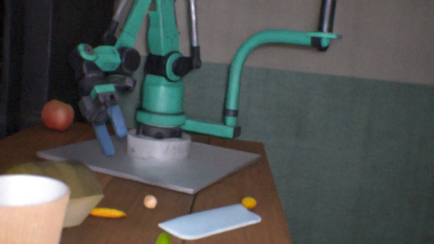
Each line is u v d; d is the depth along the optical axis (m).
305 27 2.107
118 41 1.009
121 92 2.175
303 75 2.133
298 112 2.157
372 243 2.228
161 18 1.047
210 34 2.126
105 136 0.900
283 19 2.105
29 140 1.185
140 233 0.706
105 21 2.017
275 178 2.203
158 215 0.783
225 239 0.715
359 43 2.107
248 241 0.716
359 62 2.119
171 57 1.069
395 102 2.134
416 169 2.172
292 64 2.131
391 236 2.220
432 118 2.138
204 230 0.725
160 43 1.058
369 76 2.125
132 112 2.186
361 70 2.123
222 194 0.921
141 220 0.755
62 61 1.555
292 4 2.095
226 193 0.930
